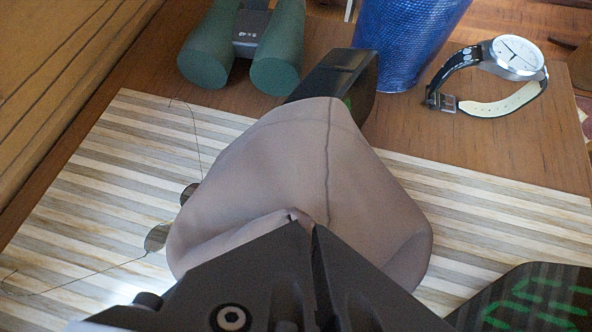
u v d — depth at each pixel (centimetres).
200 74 24.7
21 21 19.8
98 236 20.0
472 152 23.3
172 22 30.9
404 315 6.1
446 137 24.0
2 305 18.0
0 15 18.5
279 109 17.0
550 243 19.7
